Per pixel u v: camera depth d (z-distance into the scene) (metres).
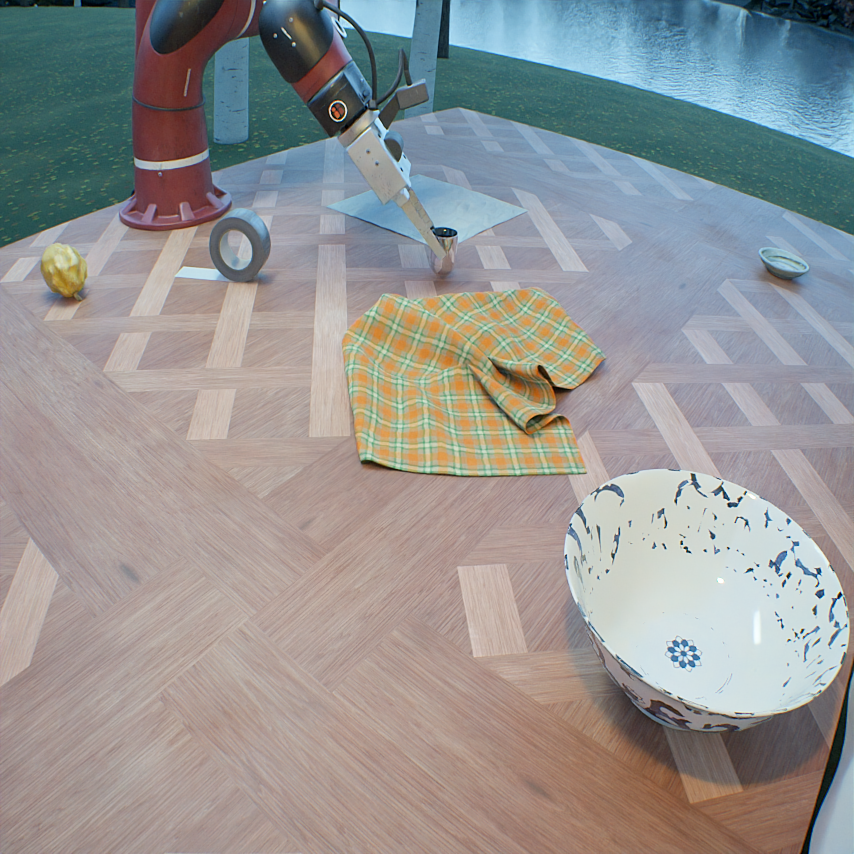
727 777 0.434
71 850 0.363
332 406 0.744
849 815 0.341
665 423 0.763
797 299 1.079
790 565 0.496
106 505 0.600
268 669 0.485
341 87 0.843
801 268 1.154
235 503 0.617
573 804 0.420
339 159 1.467
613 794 0.426
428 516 0.623
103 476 0.630
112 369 0.774
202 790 0.408
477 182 1.393
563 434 0.730
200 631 0.505
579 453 0.707
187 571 0.550
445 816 0.410
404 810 0.412
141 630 0.499
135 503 0.605
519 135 1.746
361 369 0.752
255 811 0.402
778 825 0.405
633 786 0.430
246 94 4.722
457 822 0.408
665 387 0.823
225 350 0.821
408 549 0.590
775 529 0.511
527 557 0.591
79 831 0.373
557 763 0.443
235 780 0.416
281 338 0.850
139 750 0.423
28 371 0.761
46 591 0.516
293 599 0.538
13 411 0.698
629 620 0.515
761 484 0.688
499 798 0.422
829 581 0.460
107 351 0.805
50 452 0.650
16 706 0.432
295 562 0.568
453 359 0.806
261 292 0.946
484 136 1.706
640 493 0.538
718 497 0.537
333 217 1.185
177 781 0.410
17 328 0.839
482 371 0.793
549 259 1.101
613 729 0.464
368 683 0.484
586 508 0.507
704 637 0.507
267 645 0.501
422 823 0.406
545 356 0.852
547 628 0.533
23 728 0.420
